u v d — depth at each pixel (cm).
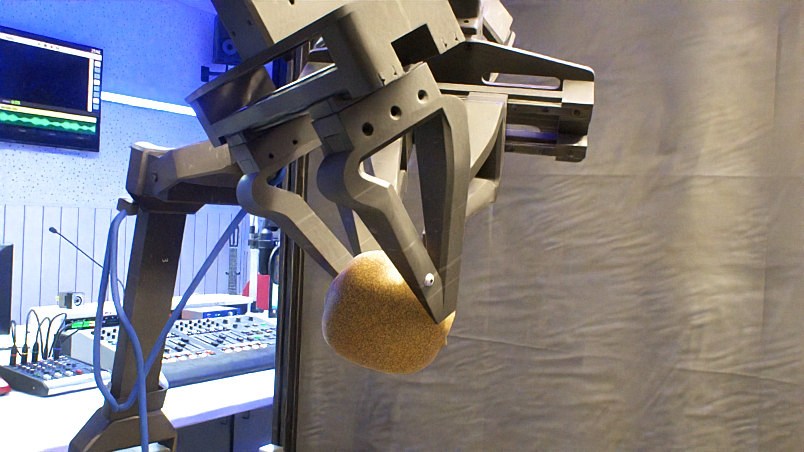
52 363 242.1
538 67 39.6
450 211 27.1
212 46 565.3
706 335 94.0
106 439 73.3
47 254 466.7
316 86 24.3
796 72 89.0
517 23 108.1
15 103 437.8
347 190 24.2
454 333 113.3
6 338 314.6
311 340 126.4
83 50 471.0
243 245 599.7
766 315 90.9
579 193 102.8
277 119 28.6
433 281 27.8
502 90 39.1
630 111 99.6
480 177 39.6
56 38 456.4
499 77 109.6
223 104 33.4
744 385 92.5
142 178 66.7
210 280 573.8
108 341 260.7
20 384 227.5
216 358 264.5
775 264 90.3
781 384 89.5
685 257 94.8
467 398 112.2
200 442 303.2
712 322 93.8
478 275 111.3
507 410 108.8
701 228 94.0
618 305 100.1
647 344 97.9
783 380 89.4
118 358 74.0
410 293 28.7
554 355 104.4
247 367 267.5
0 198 441.9
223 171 62.6
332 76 23.3
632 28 99.6
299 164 124.7
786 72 89.7
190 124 551.9
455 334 113.2
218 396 233.1
